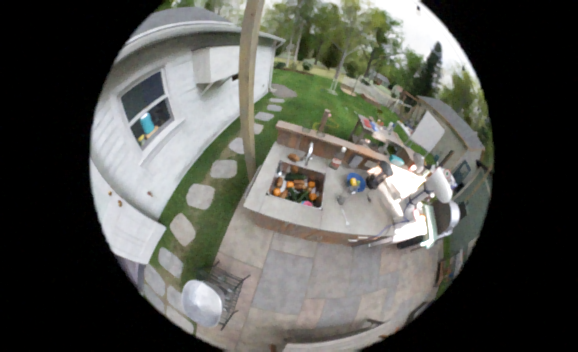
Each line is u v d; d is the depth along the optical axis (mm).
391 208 861
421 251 1121
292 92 4814
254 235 1346
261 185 849
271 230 1313
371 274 1042
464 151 1776
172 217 1131
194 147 1764
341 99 5539
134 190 594
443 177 333
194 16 1303
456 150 2475
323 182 979
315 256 1267
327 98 5117
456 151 2473
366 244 1070
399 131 4885
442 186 324
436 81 5289
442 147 3739
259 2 289
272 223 1041
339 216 779
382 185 1032
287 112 3490
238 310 570
